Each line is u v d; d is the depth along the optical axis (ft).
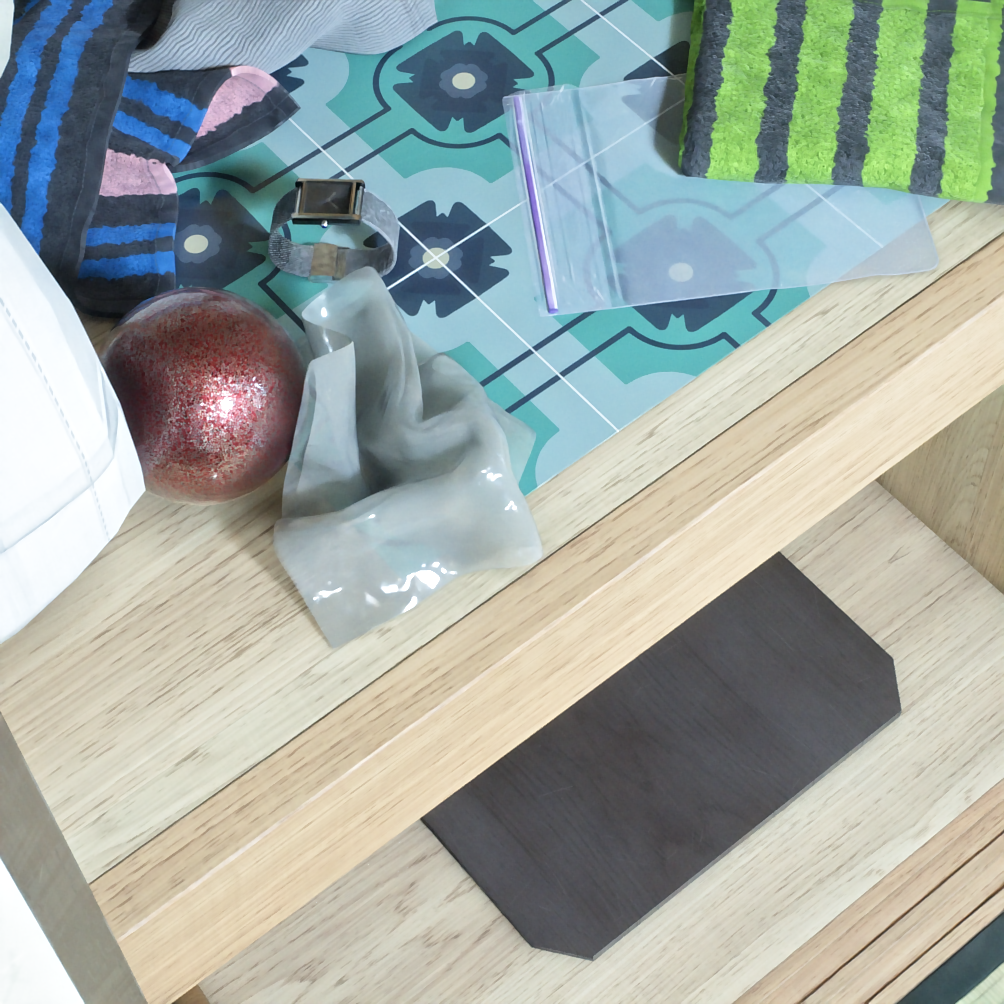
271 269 3.452
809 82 3.534
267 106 3.600
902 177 3.428
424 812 3.221
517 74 3.672
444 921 5.515
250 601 3.111
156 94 3.525
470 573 3.122
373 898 5.558
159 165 3.440
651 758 5.706
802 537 6.119
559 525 3.162
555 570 3.116
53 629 3.098
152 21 3.702
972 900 5.505
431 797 3.199
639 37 3.709
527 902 5.493
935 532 6.102
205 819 2.917
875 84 3.526
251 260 3.464
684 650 5.884
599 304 3.385
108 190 3.514
